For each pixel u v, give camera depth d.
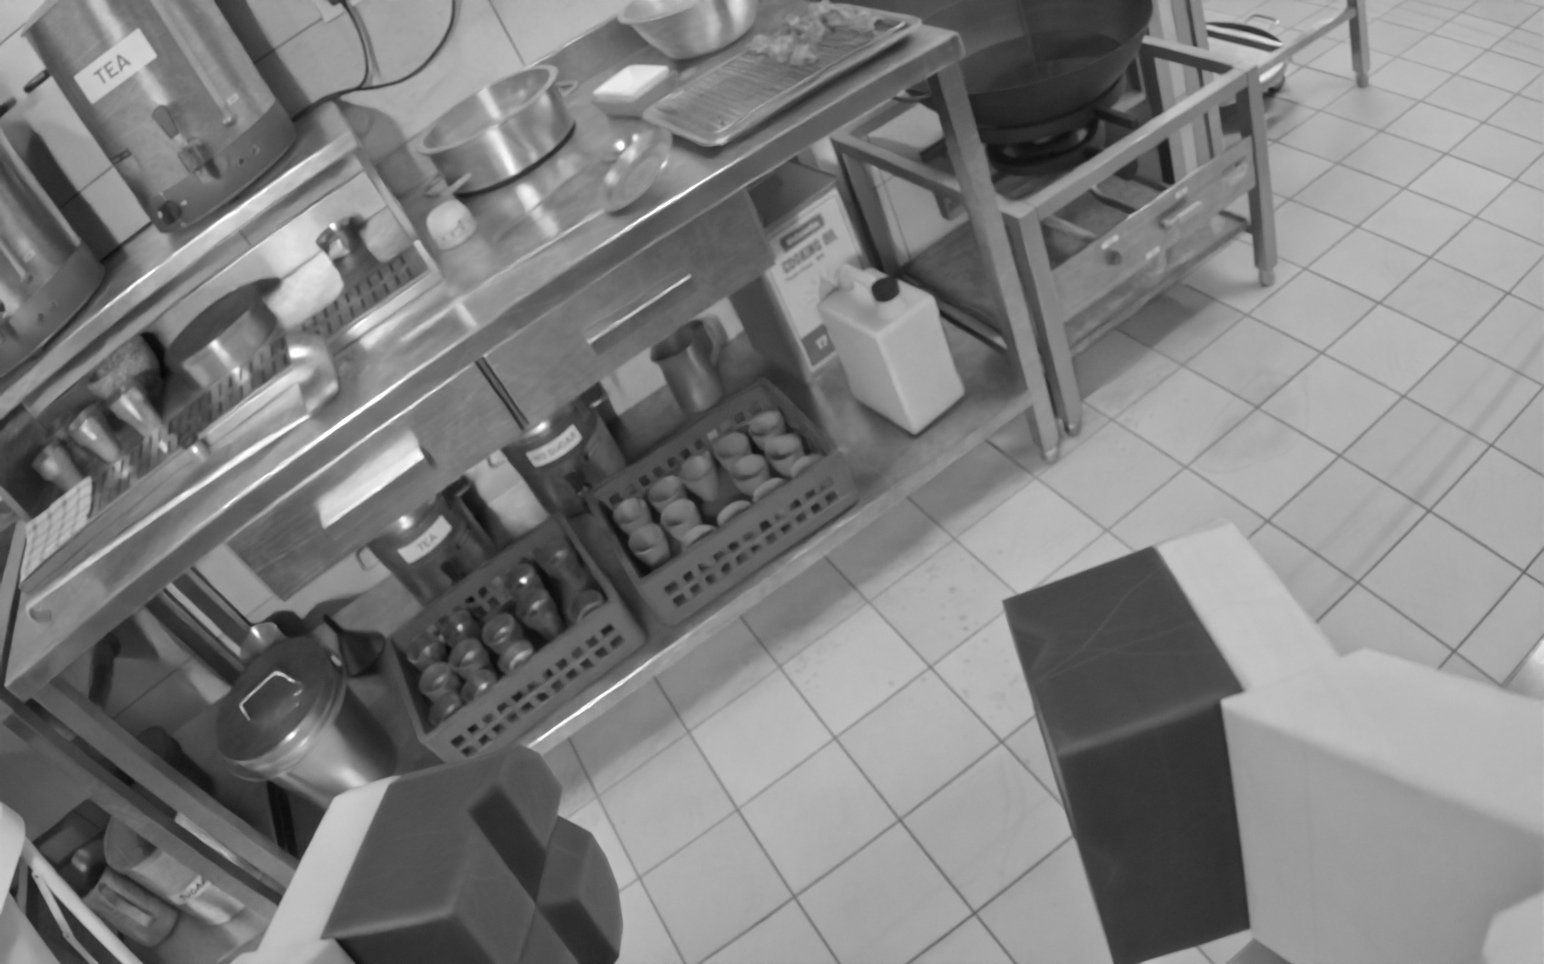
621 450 2.116
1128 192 2.193
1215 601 0.051
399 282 1.401
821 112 1.328
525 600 1.759
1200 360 1.970
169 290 1.656
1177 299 2.119
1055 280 1.730
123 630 1.902
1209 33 2.424
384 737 1.706
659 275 1.349
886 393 1.798
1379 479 1.618
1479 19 2.478
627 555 1.791
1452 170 2.076
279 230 1.673
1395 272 1.929
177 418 1.411
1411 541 1.511
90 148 1.468
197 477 1.288
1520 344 1.675
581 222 1.338
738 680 1.848
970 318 2.088
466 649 1.743
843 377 2.012
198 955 1.564
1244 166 1.824
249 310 1.494
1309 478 1.677
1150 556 0.057
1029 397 1.804
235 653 2.060
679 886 1.593
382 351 1.313
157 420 1.477
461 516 1.925
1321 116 2.400
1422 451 1.616
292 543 1.274
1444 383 1.692
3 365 1.287
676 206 1.299
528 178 1.554
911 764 1.600
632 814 1.724
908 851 1.496
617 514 1.856
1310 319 1.932
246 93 1.338
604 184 1.381
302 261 1.720
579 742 1.880
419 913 0.052
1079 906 1.339
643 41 1.824
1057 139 1.907
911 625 1.792
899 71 1.350
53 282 1.297
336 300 1.457
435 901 0.052
